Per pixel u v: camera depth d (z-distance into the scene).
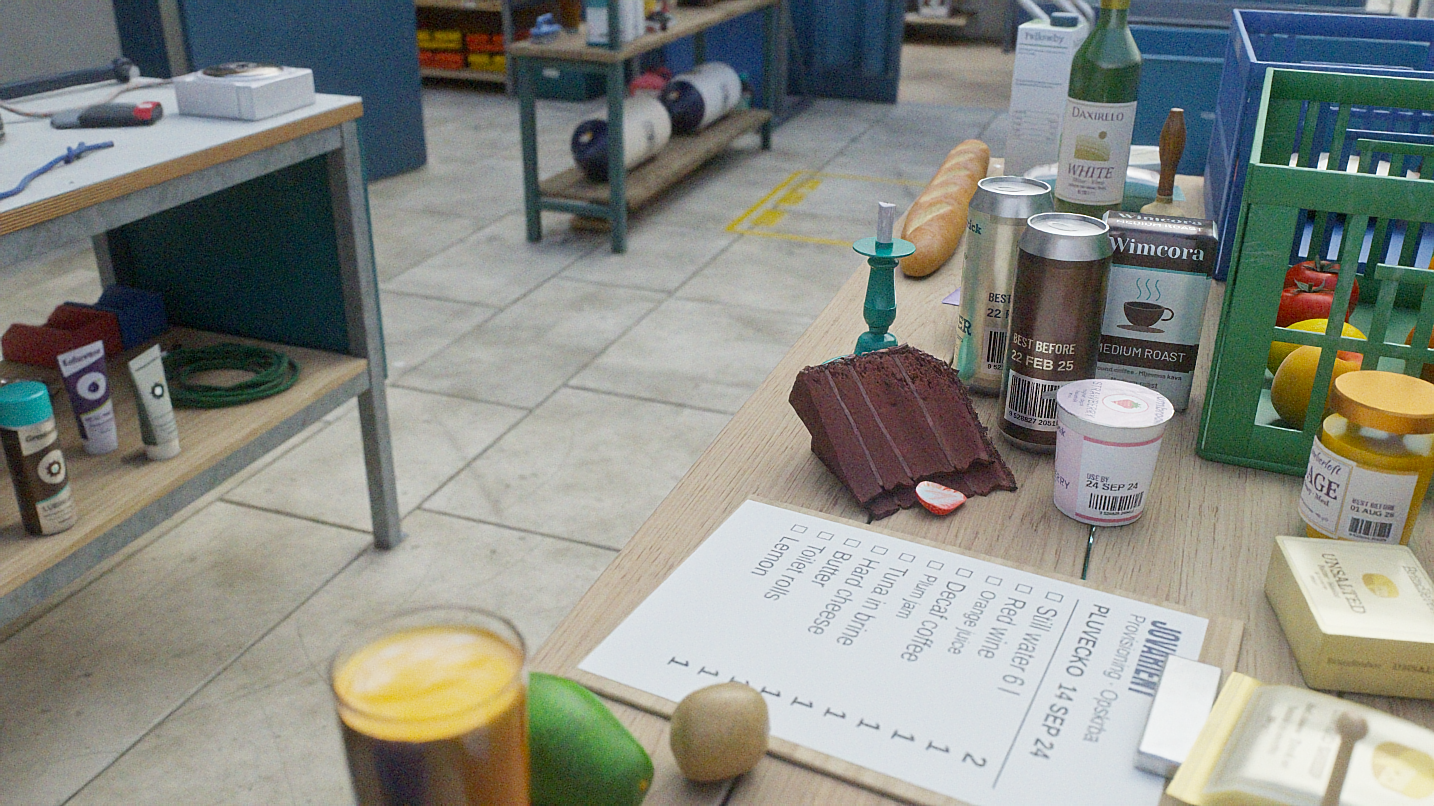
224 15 4.086
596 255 4.033
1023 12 7.566
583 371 3.177
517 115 5.946
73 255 3.983
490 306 3.606
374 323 2.221
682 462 2.732
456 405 2.987
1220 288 1.254
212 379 2.132
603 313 3.558
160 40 4.026
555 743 0.555
